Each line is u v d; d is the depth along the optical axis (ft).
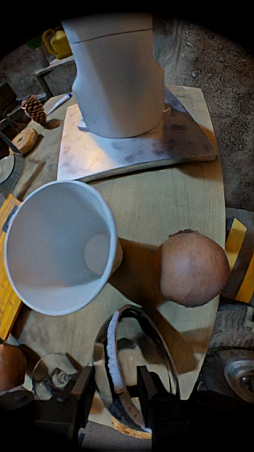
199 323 0.446
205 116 0.694
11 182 0.745
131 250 0.553
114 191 0.627
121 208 0.601
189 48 1.013
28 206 0.259
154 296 0.499
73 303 0.214
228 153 2.256
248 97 1.321
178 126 0.619
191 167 0.608
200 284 0.274
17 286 0.210
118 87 0.395
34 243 0.308
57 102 0.932
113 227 0.205
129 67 0.321
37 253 0.314
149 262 0.533
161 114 0.622
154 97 0.493
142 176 0.627
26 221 0.273
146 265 0.532
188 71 1.352
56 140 0.797
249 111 1.504
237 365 1.622
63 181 0.240
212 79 1.321
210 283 0.271
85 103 0.501
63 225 0.389
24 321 0.532
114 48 0.246
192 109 0.723
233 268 1.881
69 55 1.656
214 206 0.549
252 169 2.237
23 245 0.273
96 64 0.303
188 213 0.557
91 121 0.598
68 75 4.746
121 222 0.586
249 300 1.698
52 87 5.267
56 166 0.726
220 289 0.286
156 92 0.477
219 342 2.347
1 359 0.334
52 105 0.990
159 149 0.590
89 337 0.486
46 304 0.210
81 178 0.611
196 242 0.316
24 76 4.426
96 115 0.547
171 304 0.482
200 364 0.396
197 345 0.423
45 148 0.794
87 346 0.476
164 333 0.457
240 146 2.053
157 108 0.559
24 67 3.940
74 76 4.798
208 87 1.462
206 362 1.772
